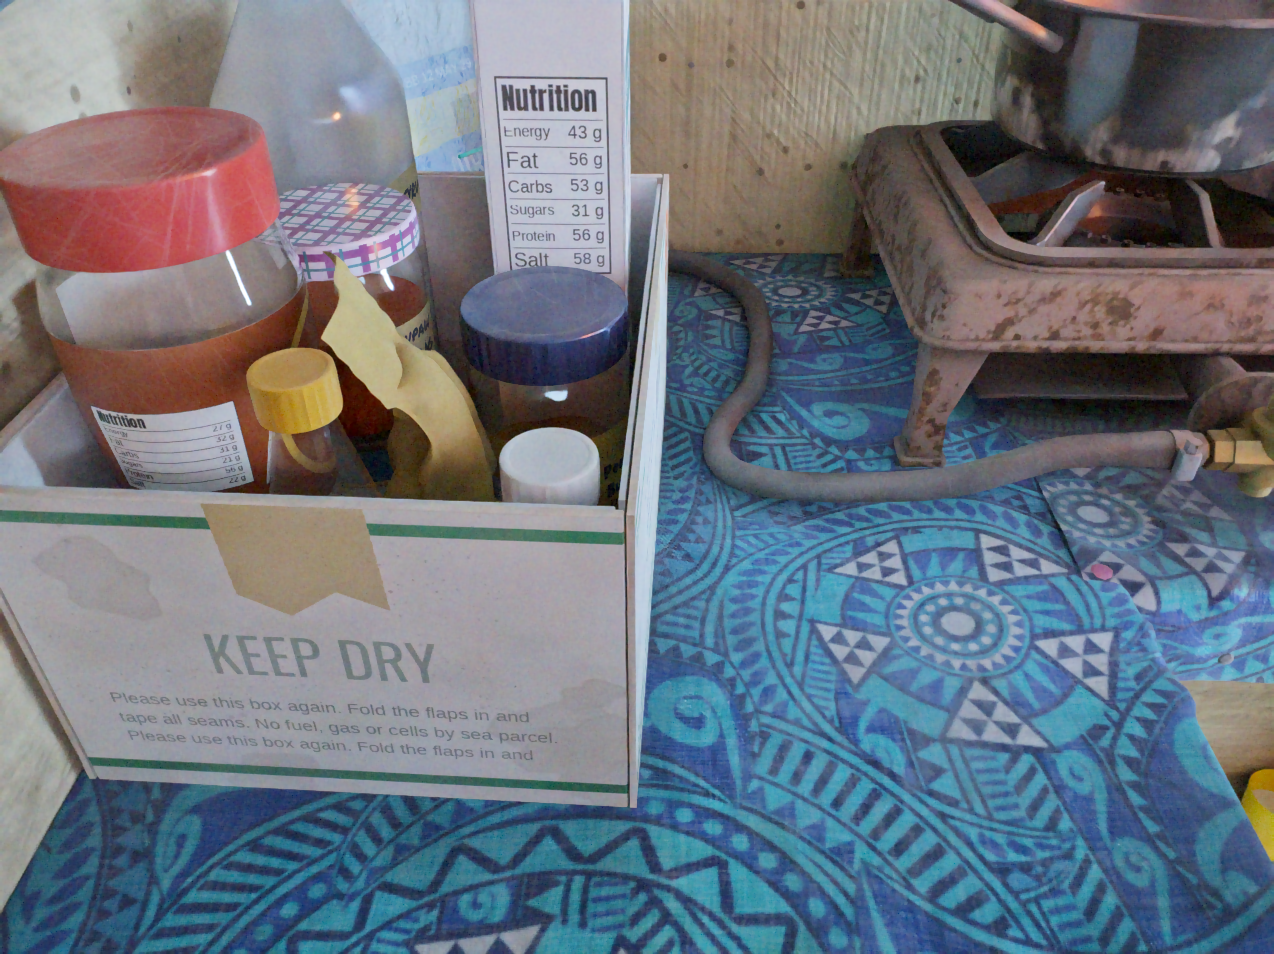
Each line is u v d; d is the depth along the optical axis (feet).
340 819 1.327
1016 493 1.876
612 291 1.449
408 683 1.218
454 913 1.219
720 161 2.608
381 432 1.576
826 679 1.513
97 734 1.320
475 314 1.396
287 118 1.776
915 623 1.606
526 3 1.328
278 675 1.226
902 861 1.270
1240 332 1.753
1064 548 1.749
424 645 1.177
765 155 2.595
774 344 2.336
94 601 1.171
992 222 1.883
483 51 1.365
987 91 2.482
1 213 1.213
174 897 1.239
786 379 2.211
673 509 1.848
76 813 1.336
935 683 1.503
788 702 1.478
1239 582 1.670
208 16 1.756
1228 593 1.663
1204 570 1.693
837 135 2.558
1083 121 1.857
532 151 1.445
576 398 1.661
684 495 1.881
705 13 2.397
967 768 1.381
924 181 2.113
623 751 1.267
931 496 1.690
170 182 1.019
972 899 1.227
